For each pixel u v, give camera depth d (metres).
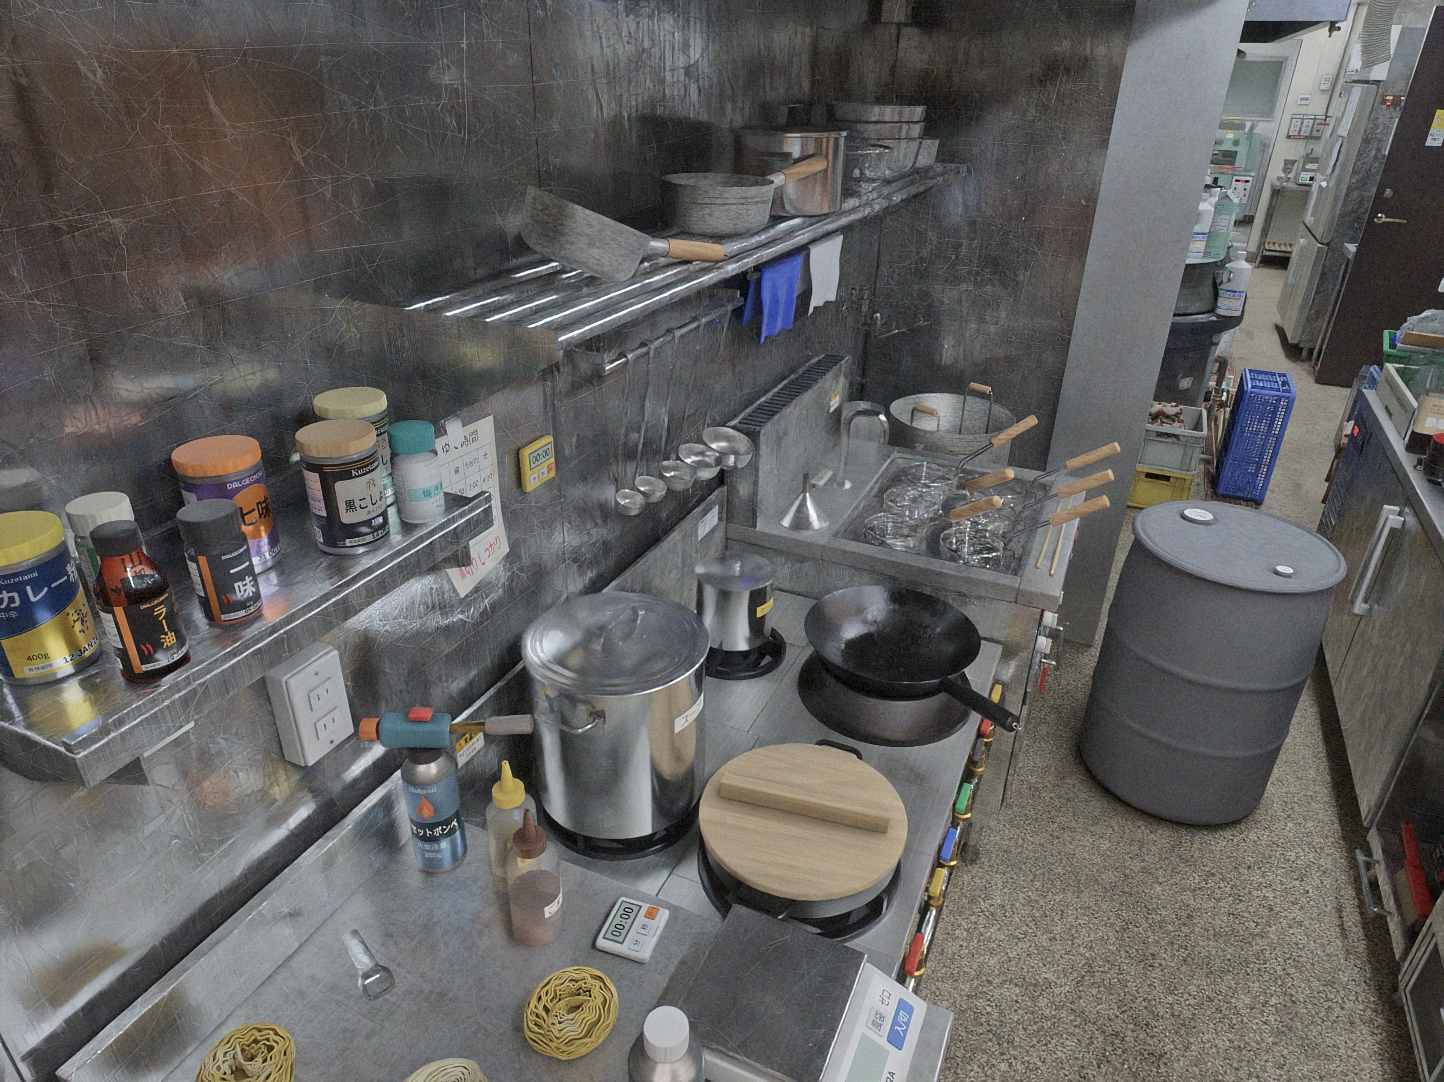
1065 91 2.566
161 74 0.784
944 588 1.973
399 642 1.215
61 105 0.719
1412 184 5.286
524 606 1.474
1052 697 2.892
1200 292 4.399
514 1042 1.000
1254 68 11.530
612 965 1.088
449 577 1.283
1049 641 1.978
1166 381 4.458
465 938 1.117
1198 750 2.272
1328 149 6.459
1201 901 2.192
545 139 1.279
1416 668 2.137
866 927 1.298
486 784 1.420
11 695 0.686
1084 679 2.980
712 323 1.909
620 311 1.046
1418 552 2.290
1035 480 2.297
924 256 2.906
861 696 1.673
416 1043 0.997
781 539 2.093
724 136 1.782
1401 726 2.149
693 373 1.712
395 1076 0.964
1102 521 2.967
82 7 0.718
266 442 0.958
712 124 1.726
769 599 1.830
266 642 0.758
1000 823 2.405
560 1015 0.983
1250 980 2.004
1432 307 5.482
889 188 2.161
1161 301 2.637
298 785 1.101
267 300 0.924
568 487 1.522
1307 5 3.198
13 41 0.681
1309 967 2.036
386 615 1.181
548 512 1.482
